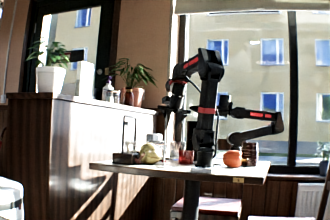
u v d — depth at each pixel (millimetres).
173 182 2461
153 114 2419
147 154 1362
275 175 2208
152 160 1370
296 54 2354
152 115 2424
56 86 1527
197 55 1289
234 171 1250
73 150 1536
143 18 2655
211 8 2413
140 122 2234
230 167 1396
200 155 1216
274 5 2240
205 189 2369
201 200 1995
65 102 1473
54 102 1399
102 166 1311
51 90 1511
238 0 2341
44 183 1374
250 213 2237
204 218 1742
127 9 2717
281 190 2170
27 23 3122
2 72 3229
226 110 1742
